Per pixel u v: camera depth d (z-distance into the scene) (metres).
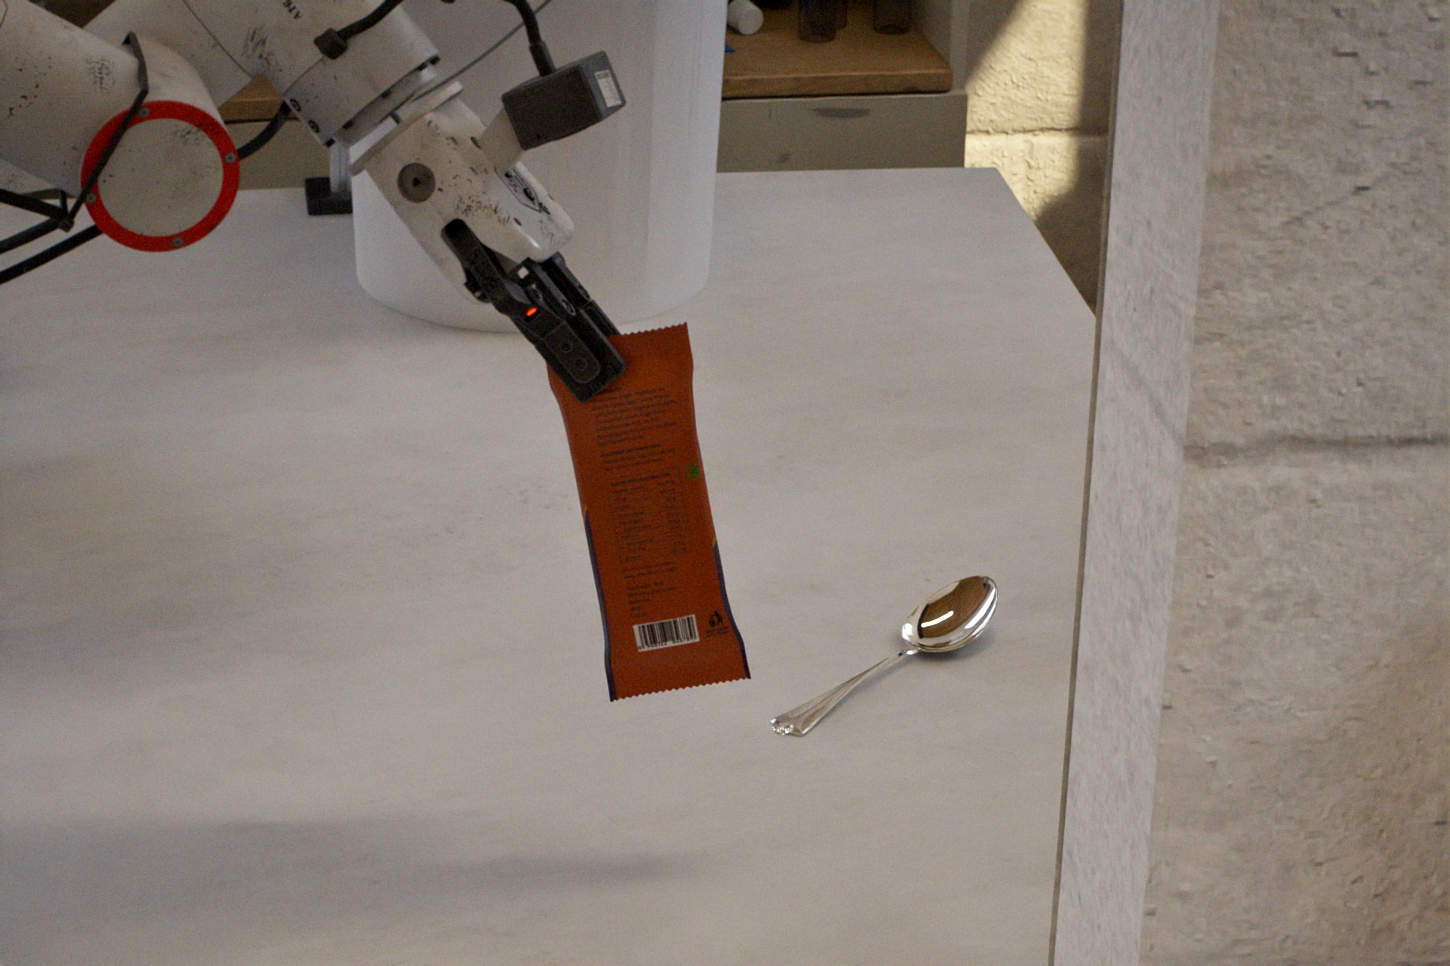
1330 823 1.217
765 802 2.060
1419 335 1.129
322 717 2.133
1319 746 1.201
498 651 2.213
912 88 3.493
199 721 2.125
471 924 1.937
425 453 2.466
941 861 2.009
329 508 2.386
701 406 2.549
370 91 1.855
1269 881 1.224
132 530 2.350
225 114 3.368
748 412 2.542
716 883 1.981
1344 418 1.140
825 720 2.147
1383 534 1.165
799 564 2.330
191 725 2.121
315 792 2.056
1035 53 3.830
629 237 2.643
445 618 2.250
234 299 2.707
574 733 2.125
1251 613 1.169
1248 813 1.209
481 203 1.856
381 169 1.863
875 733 2.135
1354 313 1.121
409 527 2.363
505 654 2.210
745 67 3.479
